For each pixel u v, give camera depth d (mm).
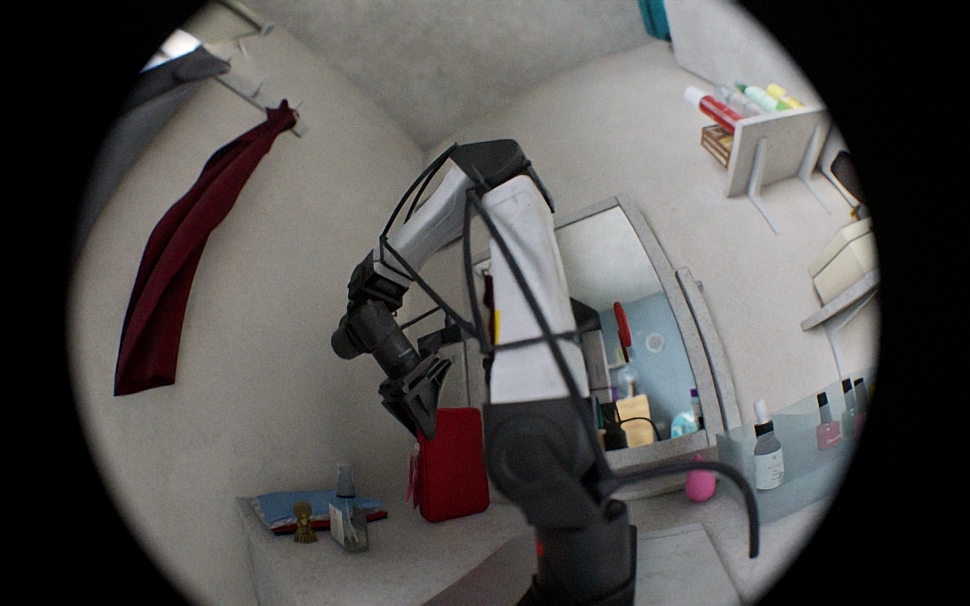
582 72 780
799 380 186
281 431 362
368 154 831
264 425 338
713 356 265
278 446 345
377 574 136
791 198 237
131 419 131
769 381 228
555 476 103
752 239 299
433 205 304
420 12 571
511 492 116
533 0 526
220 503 206
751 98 203
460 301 687
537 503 105
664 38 432
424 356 359
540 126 780
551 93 834
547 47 733
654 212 451
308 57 596
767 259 272
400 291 371
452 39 706
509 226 207
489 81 910
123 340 139
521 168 210
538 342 155
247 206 400
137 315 152
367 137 849
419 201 1047
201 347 277
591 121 646
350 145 750
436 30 659
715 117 261
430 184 1054
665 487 227
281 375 402
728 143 279
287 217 494
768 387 226
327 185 626
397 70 815
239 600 122
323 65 673
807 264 208
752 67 192
